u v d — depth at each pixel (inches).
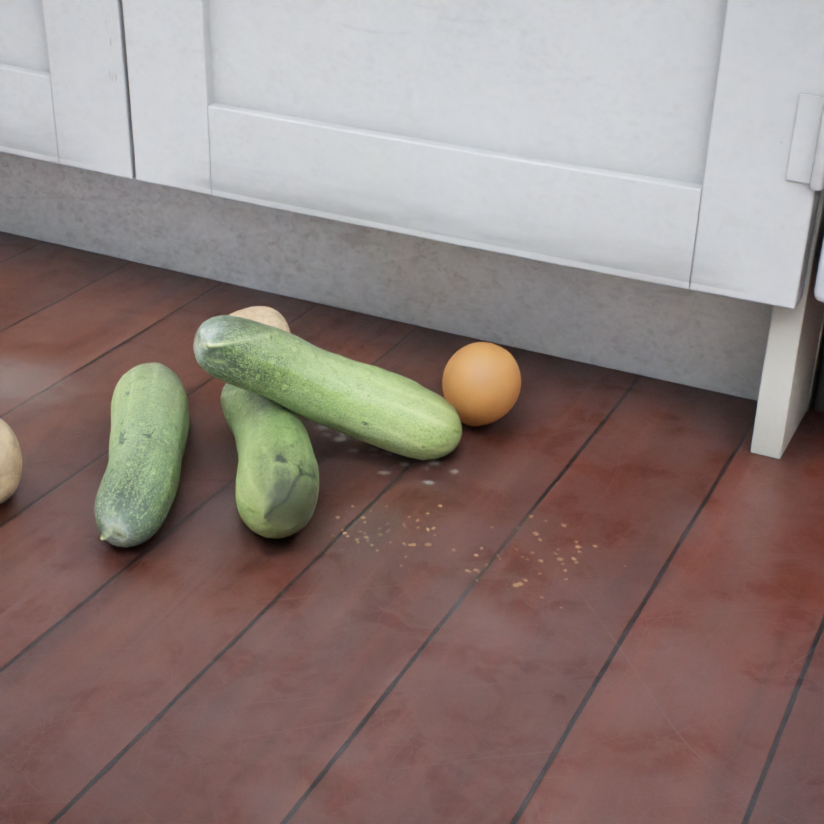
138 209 43.41
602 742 25.11
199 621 27.94
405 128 34.55
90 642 27.31
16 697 25.89
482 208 34.13
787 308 32.60
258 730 25.17
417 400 32.79
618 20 31.21
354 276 40.87
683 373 37.47
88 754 24.59
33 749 24.70
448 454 34.02
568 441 34.73
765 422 33.97
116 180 43.33
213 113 36.49
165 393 32.77
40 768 24.29
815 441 35.03
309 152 35.67
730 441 34.93
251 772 24.25
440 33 33.17
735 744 25.18
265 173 36.51
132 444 30.83
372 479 32.90
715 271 32.16
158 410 31.95
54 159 39.43
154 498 29.79
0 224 46.15
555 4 31.69
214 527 30.95
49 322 40.19
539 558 30.15
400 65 33.95
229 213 41.95
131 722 25.32
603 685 26.48
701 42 30.61
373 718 25.51
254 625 27.86
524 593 29.01
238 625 27.85
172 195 42.62
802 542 30.99
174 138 37.34
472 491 32.52
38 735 25.01
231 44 35.80
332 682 26.37
